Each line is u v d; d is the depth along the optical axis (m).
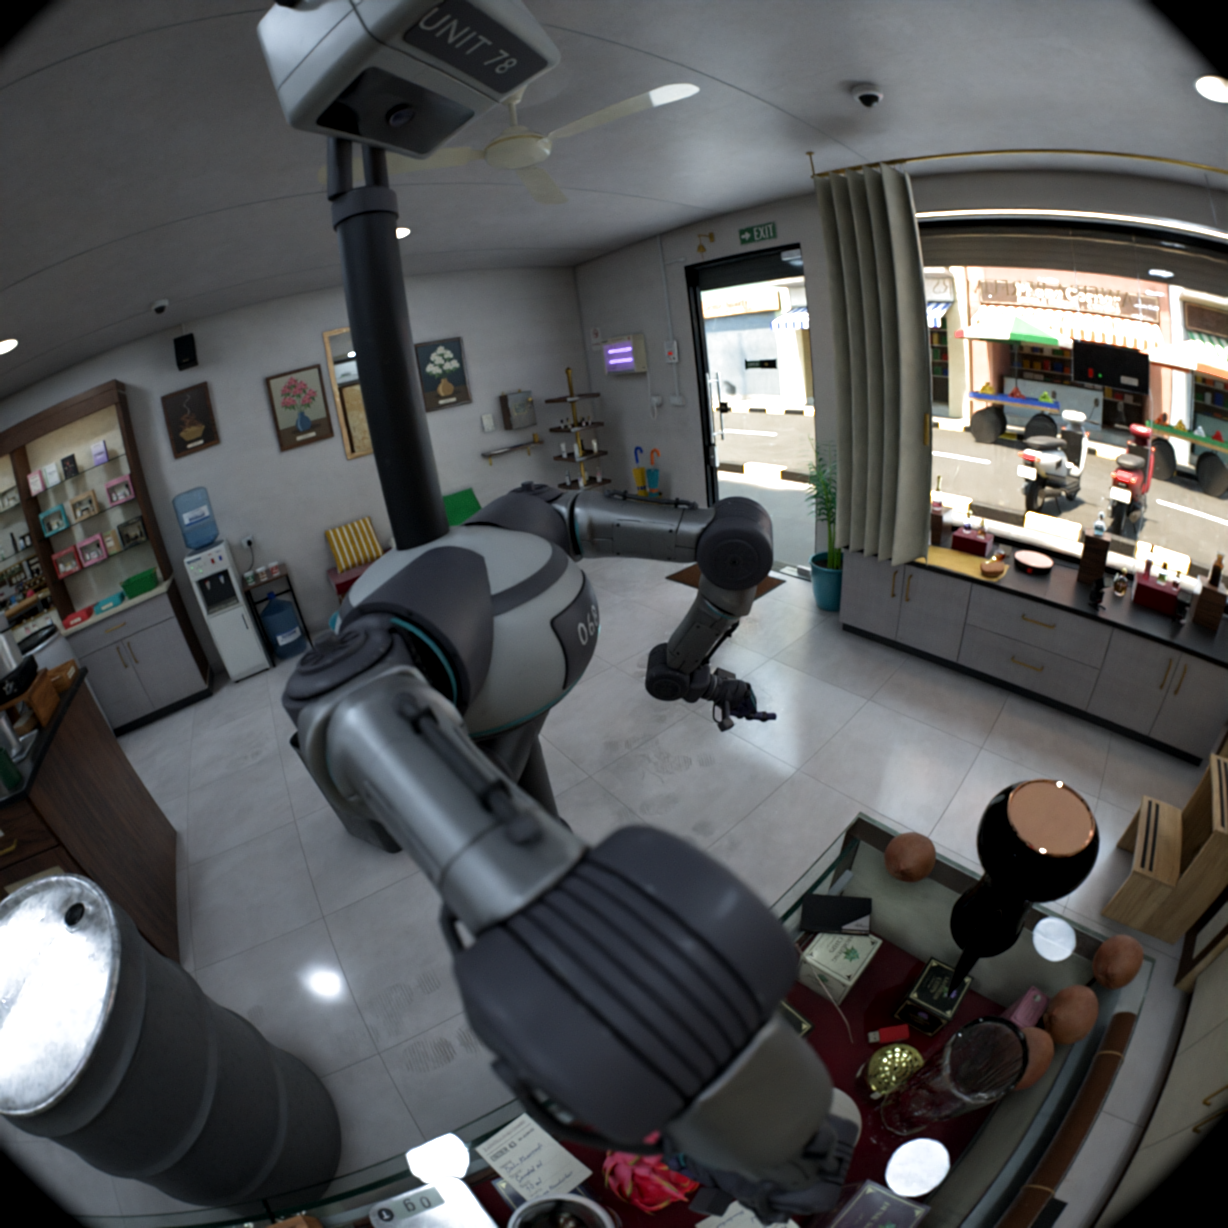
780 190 2.288
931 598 2.242
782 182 2.151
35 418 1.830
